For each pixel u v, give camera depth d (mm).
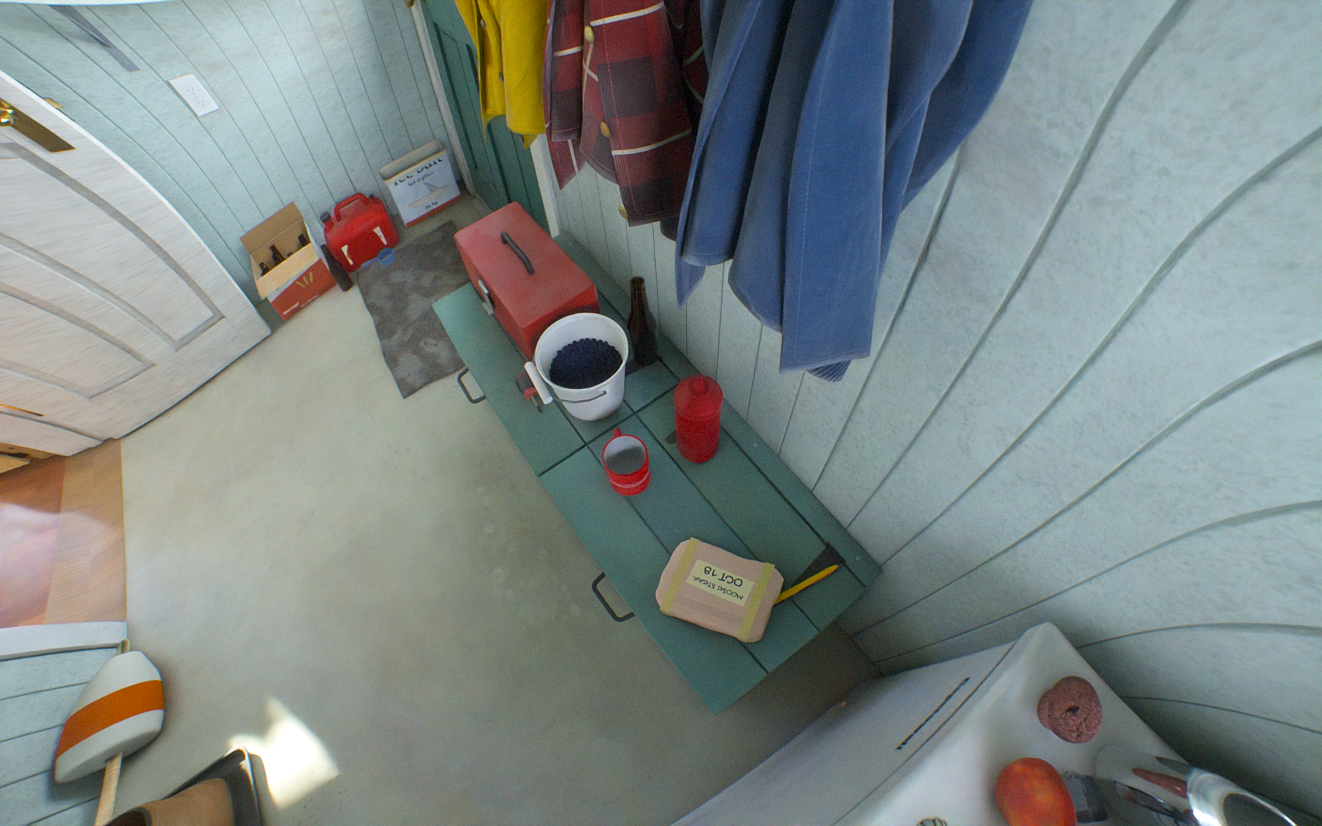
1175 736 487
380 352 1792
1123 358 367
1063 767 440
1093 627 527
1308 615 327
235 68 1323
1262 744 413
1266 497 306
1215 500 336
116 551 1372
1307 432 273
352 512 1489
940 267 508
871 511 887
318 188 1829
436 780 1098
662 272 1071
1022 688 492
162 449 1581
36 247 1166
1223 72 228
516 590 1387
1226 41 223
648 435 1110
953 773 451
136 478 1516
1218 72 229
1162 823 372
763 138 373
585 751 1168
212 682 1180
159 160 1345
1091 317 381
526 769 1134
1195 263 279
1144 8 237
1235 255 258
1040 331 439
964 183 429
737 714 1218
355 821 1025
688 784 1123
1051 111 318
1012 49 300
